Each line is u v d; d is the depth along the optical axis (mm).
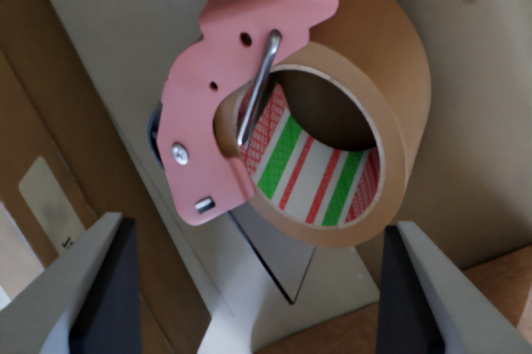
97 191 445
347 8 313
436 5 330
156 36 402
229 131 348
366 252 444
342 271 464
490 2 320
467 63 342
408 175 329
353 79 302
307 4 282
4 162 381
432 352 78
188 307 523
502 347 70
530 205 378
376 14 317
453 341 74
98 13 408
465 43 336
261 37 300
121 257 94
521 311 361
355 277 463
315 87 383
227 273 509
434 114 366
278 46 298
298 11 286
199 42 314
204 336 539
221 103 339
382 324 107
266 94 354
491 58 336
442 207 400
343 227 358
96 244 92
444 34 337
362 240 359
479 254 411
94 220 437
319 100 387
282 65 311
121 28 408
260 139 369
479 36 331
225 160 353
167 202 486
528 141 355
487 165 372
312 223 365
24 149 392
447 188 391
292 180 378
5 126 381
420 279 90
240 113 343
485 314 77
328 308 491
